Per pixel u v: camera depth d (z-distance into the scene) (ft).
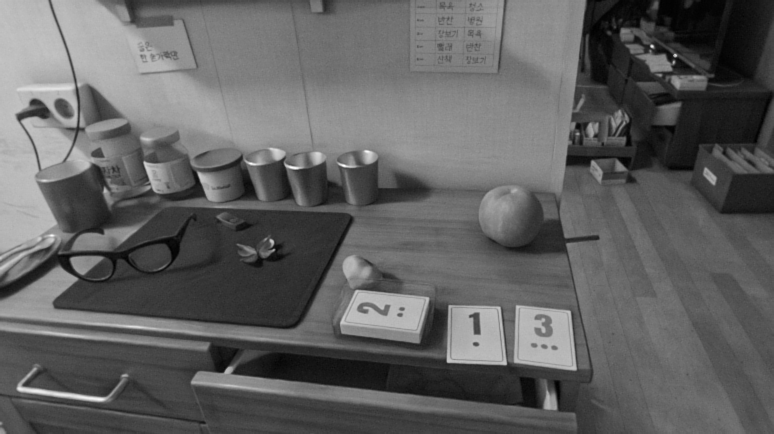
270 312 1.840
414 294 1.899
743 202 7.060
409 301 1.772
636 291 5.810
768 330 5.130
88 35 2.657
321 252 2.175
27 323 1.952
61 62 2.773
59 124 2.837
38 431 2.340
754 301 5.526
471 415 1.451
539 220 2.041
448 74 2.394
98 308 1.930
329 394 1.550
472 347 1.629
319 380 2.068
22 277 2.186
